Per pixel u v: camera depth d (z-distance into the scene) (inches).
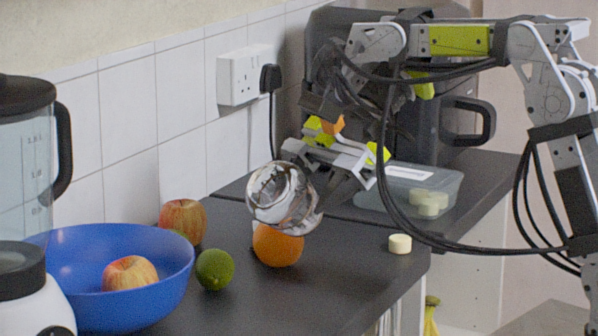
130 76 67.99
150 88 70.13
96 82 64.99
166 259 60.59
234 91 76.85
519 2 128.40
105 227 61.67
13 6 58.15
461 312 94.12
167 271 60.43
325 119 56.31
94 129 65.45
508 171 84.55
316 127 59.68
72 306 52.81
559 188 53.42
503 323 139.84
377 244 69.60
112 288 57.17
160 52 70.58
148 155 70.99
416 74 59.23
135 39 68.47
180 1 72.42
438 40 55.45
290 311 59.94
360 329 60.31
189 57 73.77
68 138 49.58
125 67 67.39
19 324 46.13
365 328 60.97
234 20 78.43
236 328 57.85
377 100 58.58
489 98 133.00
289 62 87.06
